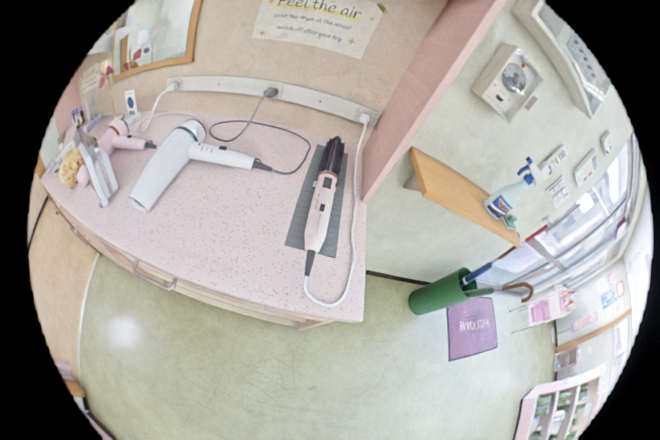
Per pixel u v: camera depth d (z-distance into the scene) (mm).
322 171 343
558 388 603
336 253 311
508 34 123
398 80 326
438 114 392
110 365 324
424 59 220
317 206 301
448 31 142
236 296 229
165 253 210
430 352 1135
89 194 154
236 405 629
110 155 207
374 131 431
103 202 161
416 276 1287
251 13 176
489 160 466
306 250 280
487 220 449
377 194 677
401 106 291
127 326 544
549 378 1351
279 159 382
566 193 426
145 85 242
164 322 691
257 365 796
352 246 327
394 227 832
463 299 897
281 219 311
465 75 279
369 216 787
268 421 636
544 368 1430
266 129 425
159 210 233
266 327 921
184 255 223
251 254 265
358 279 304
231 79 311
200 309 826
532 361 1412
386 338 1105
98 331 374
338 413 771
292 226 308
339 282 290
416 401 909
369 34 239
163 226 226
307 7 183
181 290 753
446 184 443
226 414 575
